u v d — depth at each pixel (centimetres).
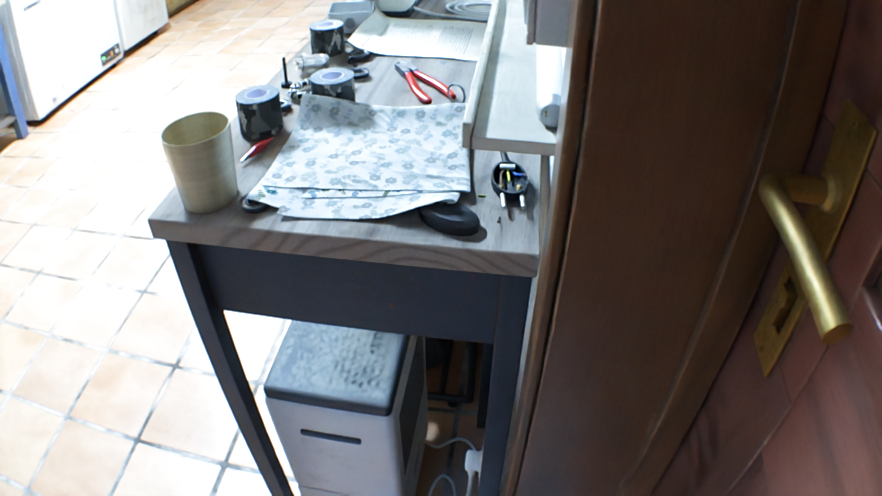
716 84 32.9
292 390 84.5
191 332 159.3
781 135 32.7
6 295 167.1
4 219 203.6
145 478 120.2
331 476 97.9
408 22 107.3
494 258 54.1
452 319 63.1
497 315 59.4
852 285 27.1
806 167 33.9
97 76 329.5
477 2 117.7
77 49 292.5
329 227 56.4
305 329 94.4
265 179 62.1
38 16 250.6
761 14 29.6
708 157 36.1
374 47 95.4
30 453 120.0
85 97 302.3
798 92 30.8
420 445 120.7
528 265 54.1
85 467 119.9
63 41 277.7
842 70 28.5
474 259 54.5
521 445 60.2
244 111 67.9
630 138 36.2
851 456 24.1
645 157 36.9
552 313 48.1
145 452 126.1
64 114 285.0
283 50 341.1
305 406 85.3
